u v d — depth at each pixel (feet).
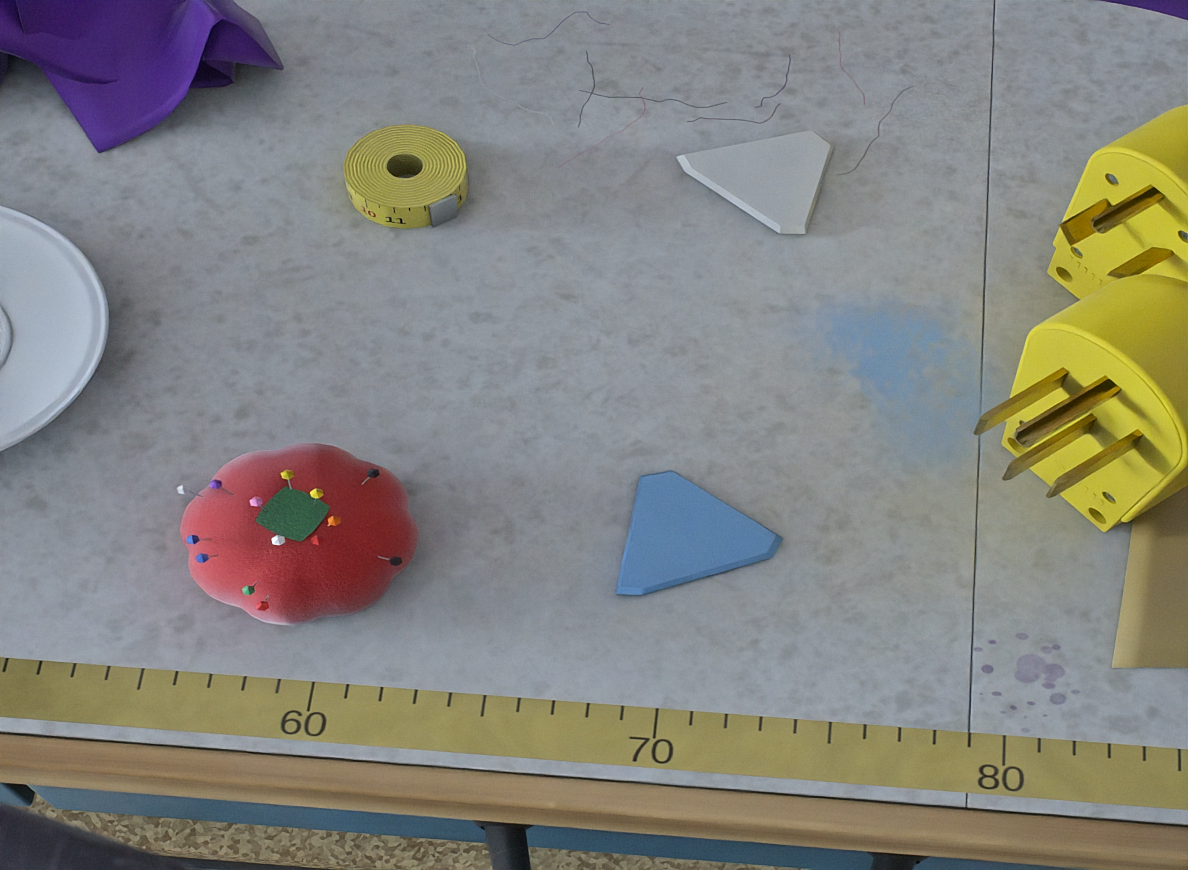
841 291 2.373
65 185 2.433
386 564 2.128
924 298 2.370
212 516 2.123
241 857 3.403
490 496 2.250
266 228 2.407
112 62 2.491
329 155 2.455
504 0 2.564
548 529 2.232
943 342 2.343
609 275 2.381
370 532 2.115
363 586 2.109
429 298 2.365
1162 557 2.219
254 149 2.458
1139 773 2.109
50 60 2.454
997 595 2.200
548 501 2.247
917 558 2.219
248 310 2.356
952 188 2.440
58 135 2.466
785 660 2.164
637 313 2.358
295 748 2.116
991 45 2.538
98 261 2.385
